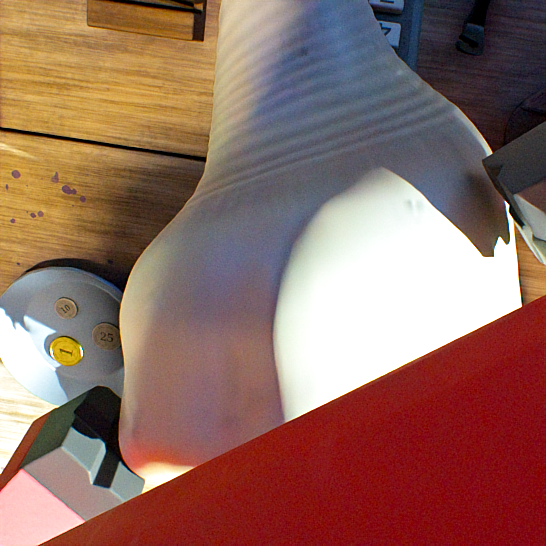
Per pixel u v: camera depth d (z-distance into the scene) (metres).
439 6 0.362
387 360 0.074
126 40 0.385
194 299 0.077
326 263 0.072
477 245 0.078
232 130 0.090
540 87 0.374
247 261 0.075
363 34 0.091
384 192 0.076
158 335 0.082
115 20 0.351
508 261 0.086
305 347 0.072
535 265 0.415
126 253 0.439
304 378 0.072
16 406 0.498
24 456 0.096
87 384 0.474
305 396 0.072
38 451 0.094
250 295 0.074
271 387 0.073
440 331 0.076
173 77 0.391
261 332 0.073
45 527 0.093
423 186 0.077
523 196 0.069
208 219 0.081
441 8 0.362
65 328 0.462
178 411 0.081
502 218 0.087
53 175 0.423
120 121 0.405
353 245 0.073
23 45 0.392
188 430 0.080
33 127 0.411
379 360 0.074
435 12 0.364
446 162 0.081
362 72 0.089
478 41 0.348
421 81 0.097
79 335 0.463
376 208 0.075
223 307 0.075
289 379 0.072
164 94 0.396
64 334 0.464
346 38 0.089
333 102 0.086
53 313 0.458
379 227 0.074
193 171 0.413
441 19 0.365
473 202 0.080
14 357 0.461
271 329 0.072
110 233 0.435
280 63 0.088
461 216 0.078
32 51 0.393
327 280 0.072
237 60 0.091
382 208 0.075
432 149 0.081
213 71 0.388
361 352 0.073
